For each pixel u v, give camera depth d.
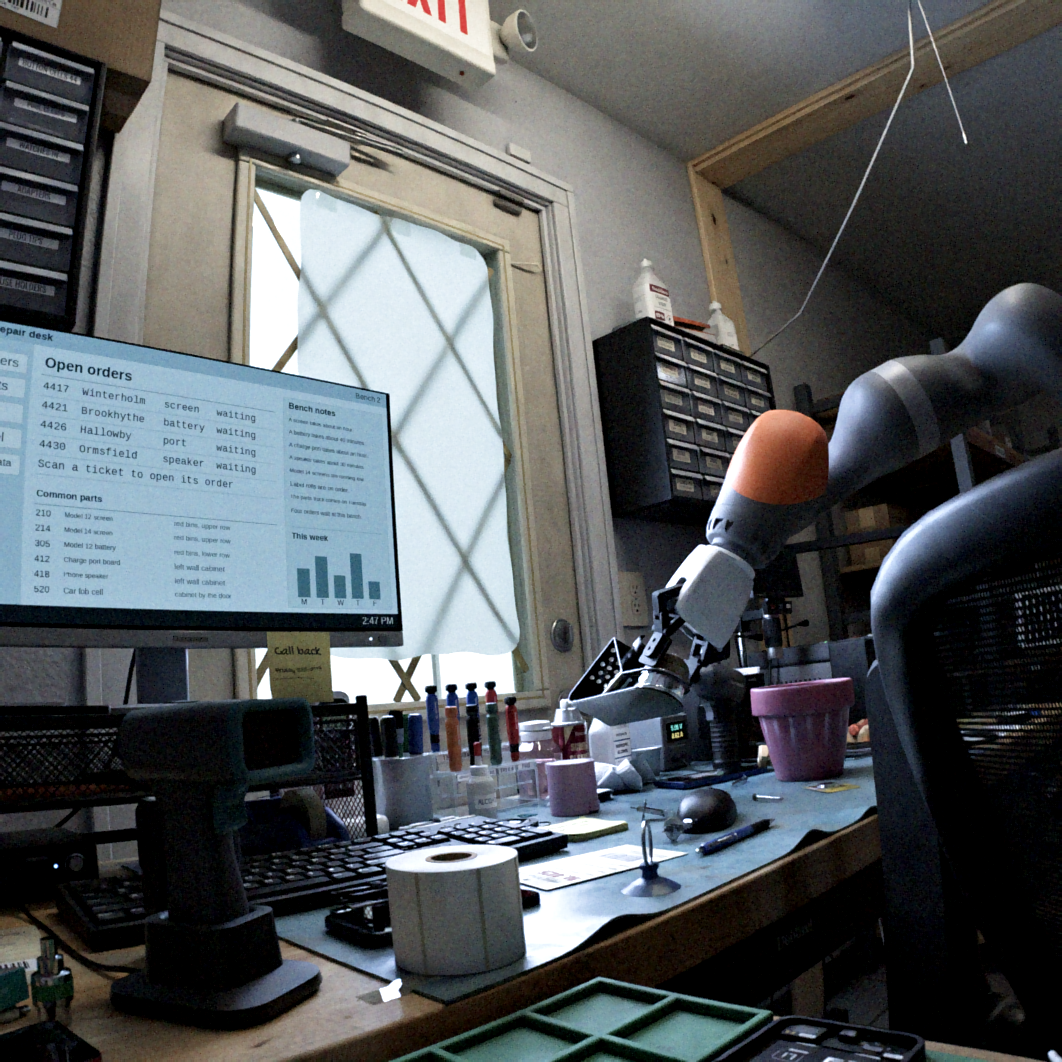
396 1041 0.371
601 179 2.051
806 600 2.340
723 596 1.028
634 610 1.782
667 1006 0.382
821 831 0.693
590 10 1.747
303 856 0.699
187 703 0.421
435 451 1.535
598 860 0.708
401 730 1.024
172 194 1.248
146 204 1.170
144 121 1.186
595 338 1.890
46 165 0.986
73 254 0.932
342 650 1.311
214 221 1.296
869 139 2.286
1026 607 0.372
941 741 0.478
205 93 1.321
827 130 2.184
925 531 0.419
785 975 0.645
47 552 0.710
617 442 1.786
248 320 1.296
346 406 0.984
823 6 1.748
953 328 3.791
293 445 0.922
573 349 1.807
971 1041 0.512
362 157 1.548
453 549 1.519
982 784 0.462
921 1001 1.417
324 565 0.919
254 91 1.374
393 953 0.482
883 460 1.053
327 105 1.460
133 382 0.802
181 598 0.796
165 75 1.250
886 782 0.578
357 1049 0.356
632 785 1.135
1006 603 0.384
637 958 0.497
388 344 1.507
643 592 1.817
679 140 2.275
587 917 0.520
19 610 0.682
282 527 0.892
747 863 0.636
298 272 1.406
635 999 0.408
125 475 0.779
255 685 1.187
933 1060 0.290
